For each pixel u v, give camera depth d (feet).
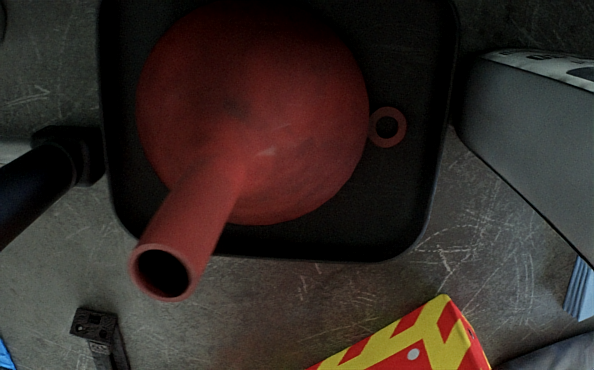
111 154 0.646
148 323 0.874
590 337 0.883
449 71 0.582
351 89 0.571
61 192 0.565
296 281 0.813
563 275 0.822
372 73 0.631
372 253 0.733
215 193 0.318
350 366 0.830
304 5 0.588
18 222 0.444
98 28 0.548
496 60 0.514
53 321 0.893
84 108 0.665
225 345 0.896
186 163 0.441
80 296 0.849
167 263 0.285
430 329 0.763
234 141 0.416
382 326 0.867
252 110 0.442
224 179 0.346
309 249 0.735
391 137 0.662
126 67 0.622
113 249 0.789
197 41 0.508
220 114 0.430
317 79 0.517
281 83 0.477
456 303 0.843
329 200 0.723
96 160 0.654
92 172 0.646
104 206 0.747
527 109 0.401
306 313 0.849
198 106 0.445
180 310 0.852
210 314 0.855
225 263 0.796
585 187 0.296
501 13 0.594
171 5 0.585
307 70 0.510
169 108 0.484
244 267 0.800
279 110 0.463
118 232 0.771
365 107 0.605
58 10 0.589
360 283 0.815
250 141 0.427
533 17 0.593
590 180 0.288
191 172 0.336
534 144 0.388
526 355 0.890
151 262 0.271
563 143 0.330
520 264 0.803
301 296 0.829
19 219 0.446
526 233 0.770
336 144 0.562
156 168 0.623
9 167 0.469
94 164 0.648
